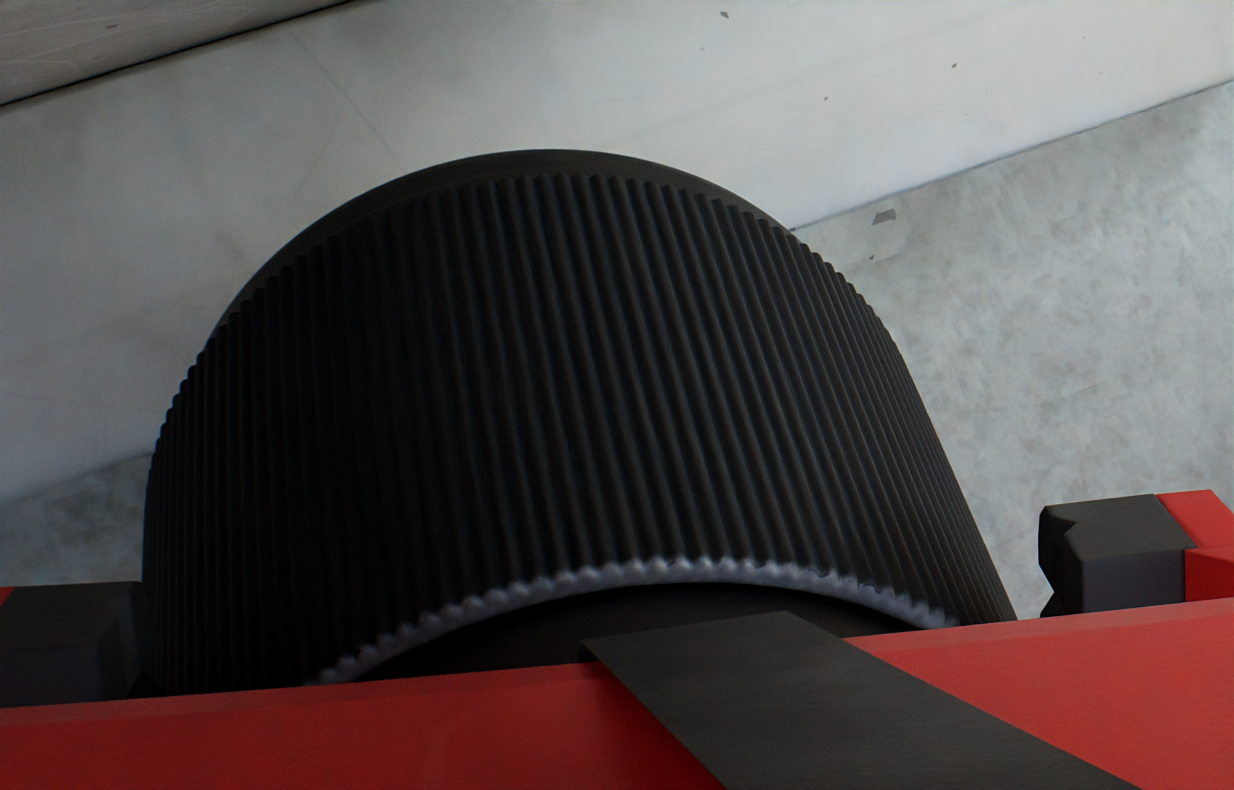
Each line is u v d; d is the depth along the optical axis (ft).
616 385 0.582
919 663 0.378
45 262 0.832
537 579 0.506
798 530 0.548
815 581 0.537
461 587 0.505
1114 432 1.008
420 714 0.353
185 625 0.556
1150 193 1.033
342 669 0.496
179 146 0.860
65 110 0.842
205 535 0.578
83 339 0.834
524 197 0.670
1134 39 1.045
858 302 0.737
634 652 0.369
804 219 0.966
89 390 0.832
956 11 1.009
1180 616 0.402
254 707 0.354
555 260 0.638
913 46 0.998
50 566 0.813
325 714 0.352
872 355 0.698
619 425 0.565
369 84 0.895
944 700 0.298
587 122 0.932
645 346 0.603
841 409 0.631
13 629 0.464
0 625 0.466
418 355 0.594
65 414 0.827
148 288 0.847
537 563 0.510
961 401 0.980
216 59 0.870
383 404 0.578
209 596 0.553
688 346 0.612
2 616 0.471
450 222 0.656
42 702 0.456
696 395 0.588
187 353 0.850
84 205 0.841
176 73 0.863
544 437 0.558
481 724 0.350
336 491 0.553
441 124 0.906
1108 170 1.026
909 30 0.999
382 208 0.689
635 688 0.331
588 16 0.938
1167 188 1.037
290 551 0.541
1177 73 1.052
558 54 0.931
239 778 0.327
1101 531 0.541
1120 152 1.029
